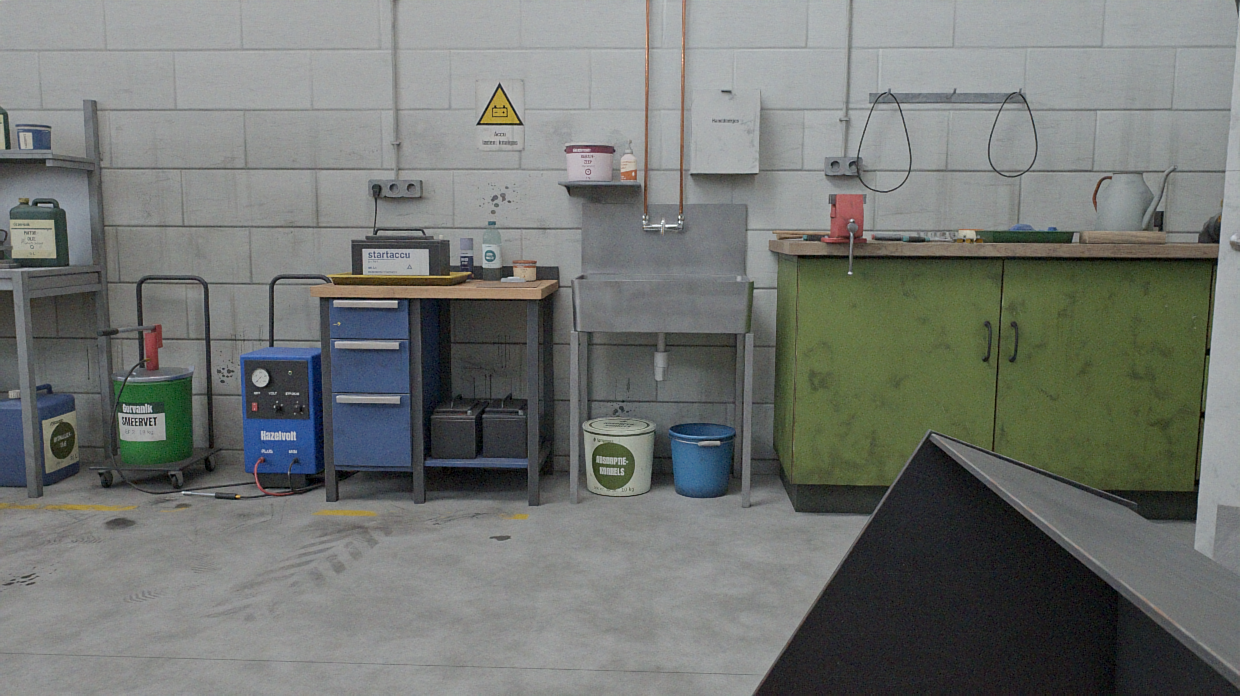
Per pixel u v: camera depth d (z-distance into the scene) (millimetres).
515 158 4197
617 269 4219
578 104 4154
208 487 4036
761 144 4136
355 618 2720
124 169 4292
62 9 4215
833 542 3399
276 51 4194
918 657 1685
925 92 4075
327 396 3800
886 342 3566
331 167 4242
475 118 4181
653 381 4288
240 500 3872
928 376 3573
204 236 4309
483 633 2625
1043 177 4094
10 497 3895
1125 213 3632
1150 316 3506
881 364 3577
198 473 4286
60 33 4229
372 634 2614
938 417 3590
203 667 2414
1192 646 820
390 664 2437
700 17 4084
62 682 2331
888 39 4056
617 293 3725
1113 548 1134
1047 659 1673
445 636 2604
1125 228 3637
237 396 4396
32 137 4061
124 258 4340
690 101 4129
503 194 4217
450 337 4275
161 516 3655
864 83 4083
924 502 1650
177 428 4072
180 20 4196
